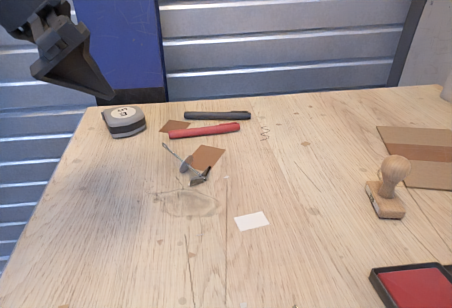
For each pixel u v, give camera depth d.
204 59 0.898
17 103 0.929
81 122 0.674
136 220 0.433
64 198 0.476
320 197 0.458
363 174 0.498
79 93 0.926
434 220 0.415
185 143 0.591
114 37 0.697
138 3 0.665
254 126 0.635
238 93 0.961
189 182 0.496
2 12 0.283
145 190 0.484
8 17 0.286
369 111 0.668
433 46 0.792
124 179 0.508
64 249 0.397
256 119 0.659
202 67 0.909
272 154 0.551
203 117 0.659
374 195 0.434
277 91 0.967
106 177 0.514
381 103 0.696
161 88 0.767
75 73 0.313
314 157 0.539
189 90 0.944
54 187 0.498
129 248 0.394
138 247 0.395
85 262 0.380
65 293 0.347
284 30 0.872
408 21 0.869
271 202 0.452
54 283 0.358
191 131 0.600
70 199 0.473
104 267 0.373
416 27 0.844
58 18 0.278
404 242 0.388
